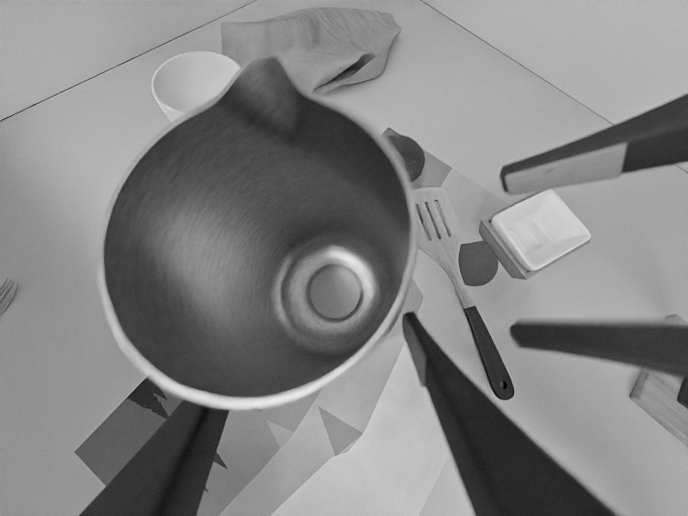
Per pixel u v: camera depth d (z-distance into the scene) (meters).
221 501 0.293
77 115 0.448
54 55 0.427
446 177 0.468
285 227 0.128
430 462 0.322
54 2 0.392
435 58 0.574
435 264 0.410
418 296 0.391
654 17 0.437
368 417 0.333
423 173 0.467
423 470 0.319
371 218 0.108
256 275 0.128
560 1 0.494
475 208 0.451
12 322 0.336
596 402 0.364
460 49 0.592
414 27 0.604
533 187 0.084
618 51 0.486
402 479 0.314
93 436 0.303
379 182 0.068
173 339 0.059
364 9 0.611
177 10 0.501
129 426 0.309
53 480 0.289
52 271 0.361
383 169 0.058
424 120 0.511
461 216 0.443
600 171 0.075
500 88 0.560
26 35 0.394
